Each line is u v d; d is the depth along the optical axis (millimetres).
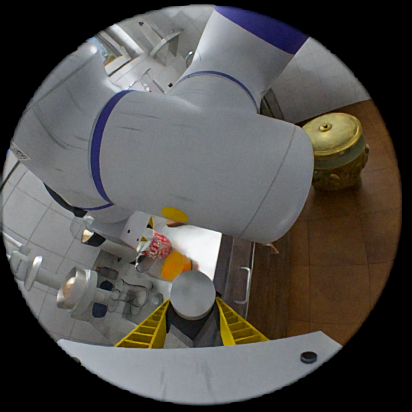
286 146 98
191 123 102
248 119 107
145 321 118
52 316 570
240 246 580
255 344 63
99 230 253
